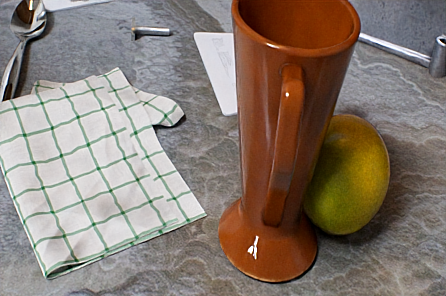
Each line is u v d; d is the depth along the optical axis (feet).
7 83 1.847
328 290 1.475
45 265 1.425
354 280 1.503
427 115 1.991
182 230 1.563
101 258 1.475
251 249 1.473
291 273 1.473
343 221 1.491
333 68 1.225
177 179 1.681
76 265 1.454
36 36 2.070
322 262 1.533
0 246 1.478
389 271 1.532
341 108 1.975
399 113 1.985
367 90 2.056
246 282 1.470
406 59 2.206
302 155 1.337
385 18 2.203
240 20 1.240
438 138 1.914
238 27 1.239
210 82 2.008
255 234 1.475
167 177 1.683
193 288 1.444
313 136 1.318
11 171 1.610
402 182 1.761
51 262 1.426
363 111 1.975
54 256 1.438
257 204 1.431
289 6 1.404
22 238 1.500
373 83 2.087
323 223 1.513
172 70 2.035
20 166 1.624
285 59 1.194
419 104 2.028
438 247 1.602
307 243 1.513
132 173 1.676
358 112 1.969
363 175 1.462
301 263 1.488
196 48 2.137
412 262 1.559
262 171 1.370
